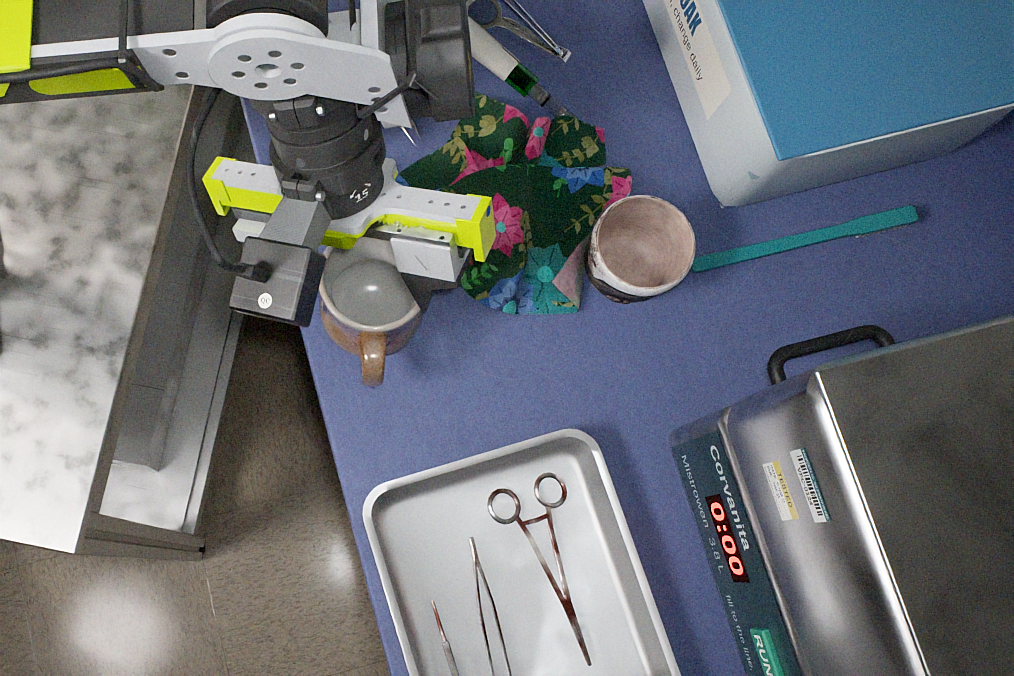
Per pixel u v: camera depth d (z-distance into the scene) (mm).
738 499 592
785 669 587
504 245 713
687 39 716
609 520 674
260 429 1613
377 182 539
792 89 633
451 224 528
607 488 666
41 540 824
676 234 687
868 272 732
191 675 1529
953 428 467
